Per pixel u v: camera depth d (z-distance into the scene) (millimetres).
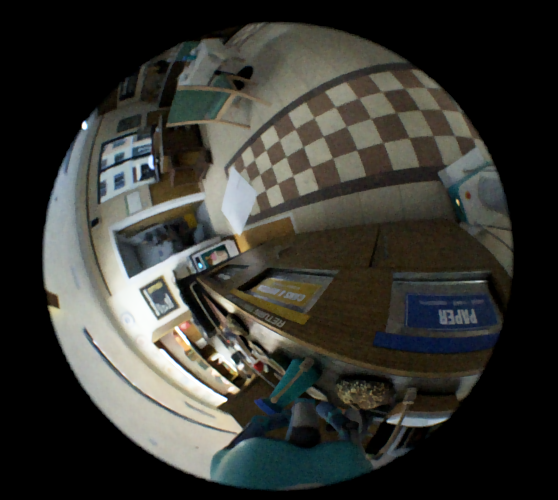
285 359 320
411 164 467
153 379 1163
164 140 1277
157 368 1497
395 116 344
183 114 536
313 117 710
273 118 903
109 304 1086
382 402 90
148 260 3829
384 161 590
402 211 655
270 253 873
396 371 90
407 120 303
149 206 1713
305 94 601
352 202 888
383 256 365
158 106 1050
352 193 858
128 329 1290
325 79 417
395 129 408
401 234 457
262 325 295
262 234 1771
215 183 2064
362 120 517
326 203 1036
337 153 777
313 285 410
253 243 2003
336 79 375
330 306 268
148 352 1472
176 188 2044
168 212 2192
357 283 303
